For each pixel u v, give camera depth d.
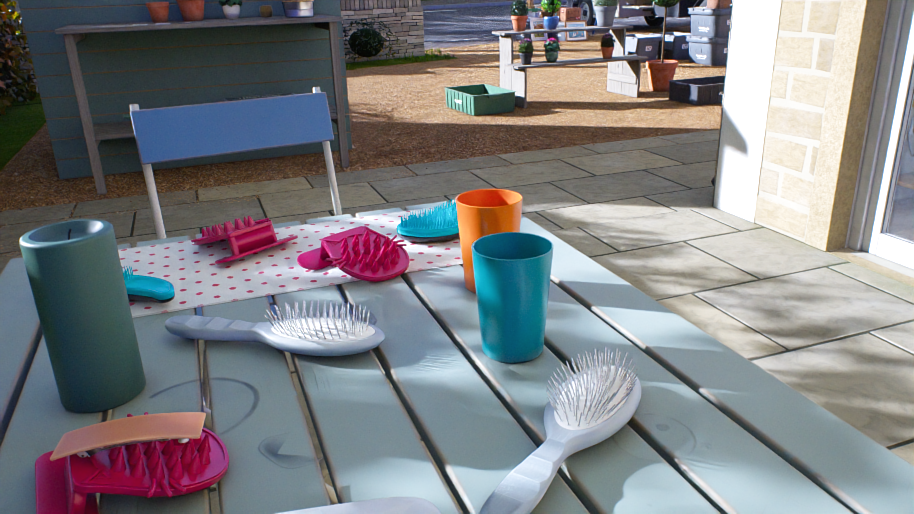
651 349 0.678
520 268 0.617
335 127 4.837
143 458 0.504
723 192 3.399
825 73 2.761
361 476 0.515
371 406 0.600
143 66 4.313
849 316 2.339
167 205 3.777
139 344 0.717
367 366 0.663
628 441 0.544
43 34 4.082
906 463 0.511
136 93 4.346
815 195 2.884
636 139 4.970
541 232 1.000
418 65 9.849
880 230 2.781
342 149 4.404
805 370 2.030
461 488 0.500
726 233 3.125
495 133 5.321
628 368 0.587
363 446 0.548
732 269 2.738
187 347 0.708
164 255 0.953
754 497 0.482
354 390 0.624
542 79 8.121
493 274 0.625
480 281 0.640
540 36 13.241
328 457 0.538
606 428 0.529
